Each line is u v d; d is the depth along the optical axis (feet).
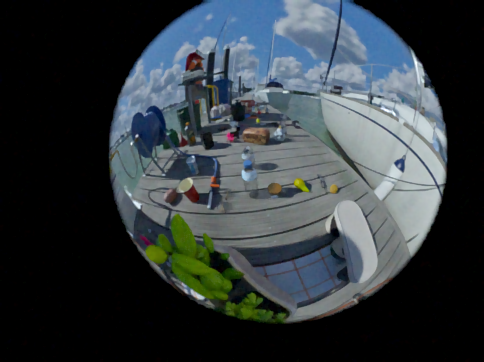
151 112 1.113
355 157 4.262
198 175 1.812
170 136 2.412
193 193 1.229
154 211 0.717
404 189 1.226
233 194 1.587
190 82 2.653
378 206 1.263
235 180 1.856
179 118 2.987
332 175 2.111
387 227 0.794
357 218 0.849
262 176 2.010
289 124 4.986
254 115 5.991
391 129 1.765
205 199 1.391
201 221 1.047
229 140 3.057
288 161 2.469
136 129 0.689
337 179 2.004
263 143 3.012
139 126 0.740
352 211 0.947
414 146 0.929
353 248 0.548
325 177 2.058
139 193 0.697
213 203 1.367
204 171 1.940
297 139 3.547
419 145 0.734
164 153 2.290
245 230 1.103
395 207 1.477
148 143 1.087
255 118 5.675
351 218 0.869
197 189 1.517
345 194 1.650
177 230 0.259
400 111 1.747
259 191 1.704
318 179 2.007
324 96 7.423
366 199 1.477
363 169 3.662
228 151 2.677
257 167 2.223
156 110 1.245
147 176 1.246
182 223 0.330
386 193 1.685
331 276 0.482
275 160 2.473
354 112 3.547
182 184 1.193
